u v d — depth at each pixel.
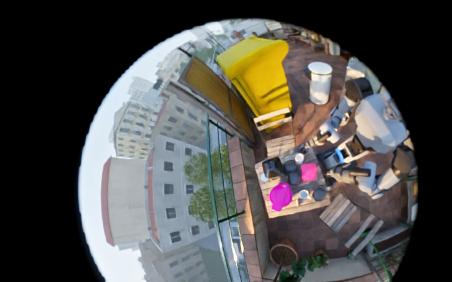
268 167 0.639
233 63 0.506
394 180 0.187
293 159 0.850
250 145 1.632
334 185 1.202
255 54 0.439
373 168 0.233
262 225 1.567
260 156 1.788
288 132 1.529
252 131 1.686
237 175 1.370
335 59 0.719
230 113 1.075
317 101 1.165
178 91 0.486
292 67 1.339
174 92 0.479
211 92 0.792
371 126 0.209
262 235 1.496
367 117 0.204
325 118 1.204
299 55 1.167
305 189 0.801
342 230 1.109
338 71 0.827
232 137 1.418
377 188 0.308
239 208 1.350
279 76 0.717
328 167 0.796
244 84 0.746
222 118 0.961
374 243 0.665
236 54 0.500
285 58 1.371
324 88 0.852
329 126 0.388
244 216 1.309
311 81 0.870
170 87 0.421
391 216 0.634
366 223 0.534
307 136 1.379
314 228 1.329
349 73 0.386
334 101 1.071
